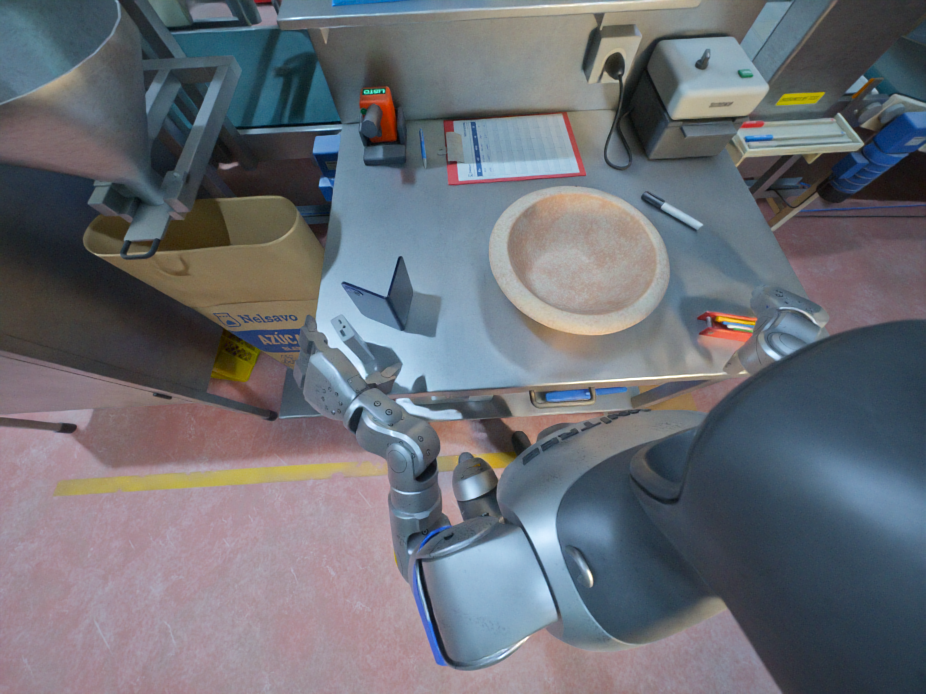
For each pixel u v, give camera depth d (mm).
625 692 1009
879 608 65
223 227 742
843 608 69
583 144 768
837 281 1580
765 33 1204
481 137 778
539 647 1055
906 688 62
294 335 946
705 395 1371
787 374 89
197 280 706
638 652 1046
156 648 1071
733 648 1046
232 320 883
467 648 204
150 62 681
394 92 752
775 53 850
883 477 68
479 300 605
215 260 650
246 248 625
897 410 73
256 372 1447
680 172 726
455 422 1345
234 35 1265
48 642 1083
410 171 743
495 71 724
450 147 752
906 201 1772
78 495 1260
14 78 456
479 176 727
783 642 81
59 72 474
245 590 1130
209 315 861
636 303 474
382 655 1054
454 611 212
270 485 1262
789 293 469
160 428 1356
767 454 82
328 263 645
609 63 664
